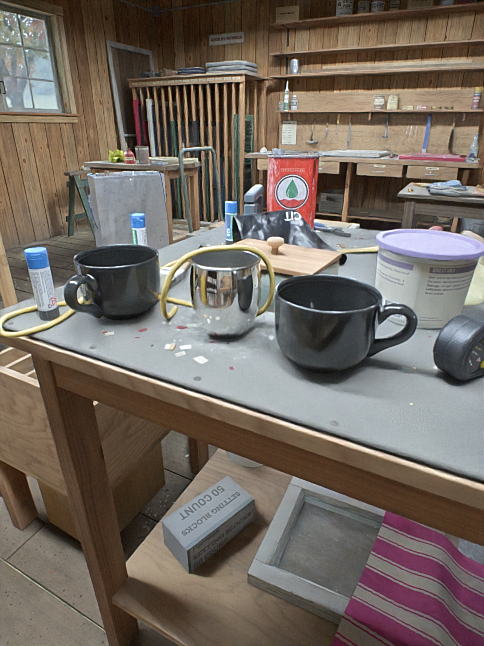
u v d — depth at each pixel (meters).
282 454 0.440
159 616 0.807
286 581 0.838
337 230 0.982
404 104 4.219
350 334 0.377
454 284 0.491
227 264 0.520
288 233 0.774
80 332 0.508
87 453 0.687
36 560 1.135
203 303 0.458
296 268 0.527
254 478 1.133
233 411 0.387
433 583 0.830
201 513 0.935
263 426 0.377
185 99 4.556
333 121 4.597
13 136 3.891
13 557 1.141
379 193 4.762
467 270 0.487
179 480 1.404
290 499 1.027
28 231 4.232
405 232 0.578
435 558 0.880
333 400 0.384
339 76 4.451
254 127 4.854
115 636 0.887
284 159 0.867
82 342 0.485
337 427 0.349
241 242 0.645
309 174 0.876
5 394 0.914
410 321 0.400
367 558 0.921
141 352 0.464
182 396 0.412
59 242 4.303
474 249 0.502
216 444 0.484
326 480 0.426
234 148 4.496
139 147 3.144
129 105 5.019
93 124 4.682
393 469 0.329
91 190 2.641
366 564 0.881
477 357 0.400
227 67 4.323
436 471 0.315
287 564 0.908
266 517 1.019
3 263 1.543
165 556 0.923
